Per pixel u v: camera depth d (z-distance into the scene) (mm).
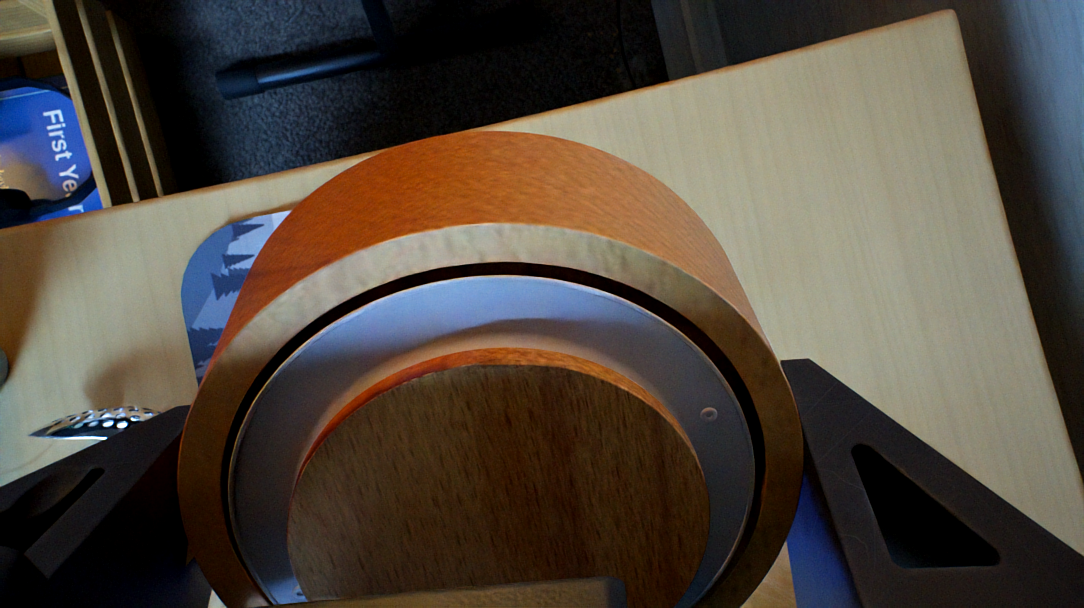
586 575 121
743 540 132
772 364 116
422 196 112
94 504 109
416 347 111
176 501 124
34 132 1079
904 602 107
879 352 358
